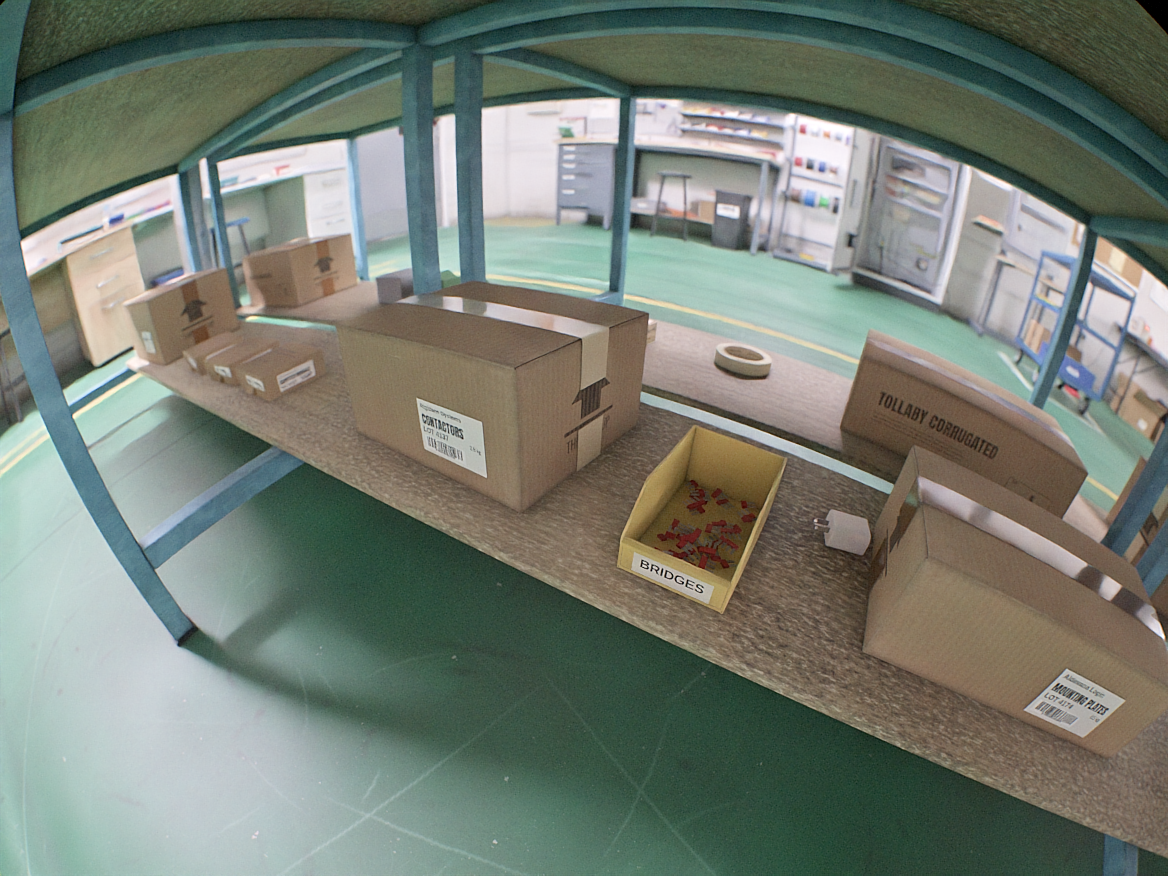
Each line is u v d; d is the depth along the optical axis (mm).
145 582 475
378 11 307
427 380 463
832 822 422
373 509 774
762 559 458
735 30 331
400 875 383
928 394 557
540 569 441
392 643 583
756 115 2783
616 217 1119
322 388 734
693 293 1964
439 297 566
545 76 776
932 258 2837
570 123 3685
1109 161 154
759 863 398
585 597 428
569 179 3640
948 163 2201
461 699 533
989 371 1824
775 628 397
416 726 504
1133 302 1080
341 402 690
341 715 505
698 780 468
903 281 3163
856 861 386
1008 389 1656
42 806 320
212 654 546
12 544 680
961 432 552
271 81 465
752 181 3357
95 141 317
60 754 384
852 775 460
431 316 502
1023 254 2121
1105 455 1329
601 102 3364
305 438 611
